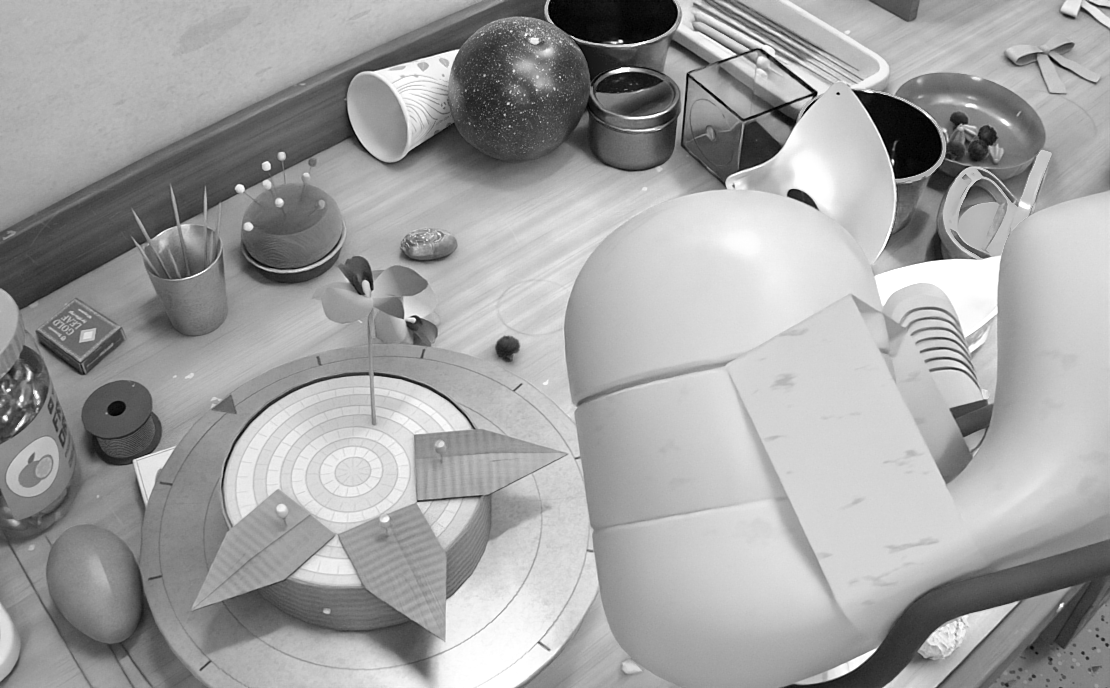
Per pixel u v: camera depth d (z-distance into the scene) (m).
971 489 0.215
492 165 1.036
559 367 0.881
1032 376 0.212
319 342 0.896
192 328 0.892
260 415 0.708
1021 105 1.052
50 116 0.858
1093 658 1.652
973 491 0.215
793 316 0.235
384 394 0.719
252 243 0.918
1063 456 0.207
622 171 1.032
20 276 0.900
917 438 0.216
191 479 0.727
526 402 0.772
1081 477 0.207
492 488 0.670
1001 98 1.067
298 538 0.645
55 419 0.747
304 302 0.925
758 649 0.228
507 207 0.999
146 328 0.905
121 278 0.943
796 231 0.242
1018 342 0.216
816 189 0.915
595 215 0.993
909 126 0.979
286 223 0.912
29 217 0.888
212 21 0.911
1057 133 1.083
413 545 0.643
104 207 0.921
